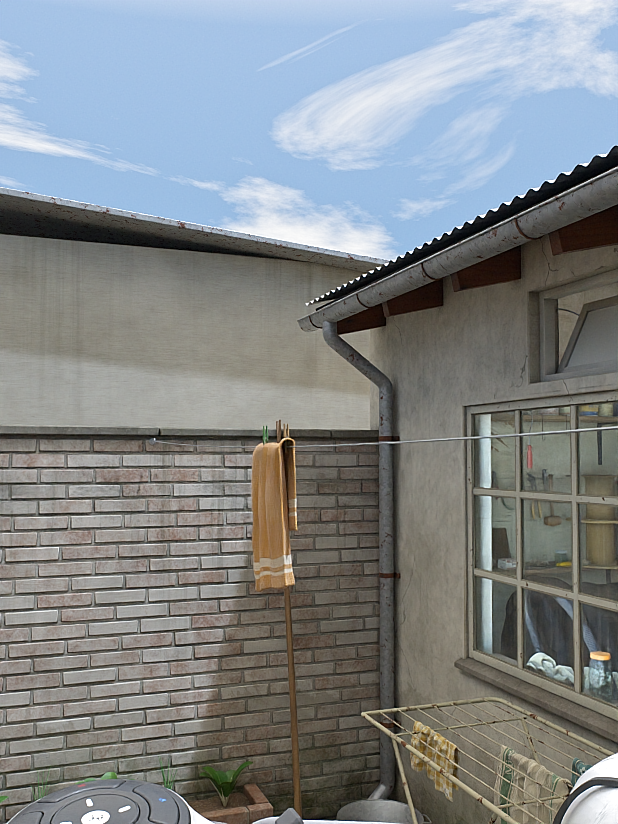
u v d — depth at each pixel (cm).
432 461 386.3
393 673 414.5
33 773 370.4
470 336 356.6
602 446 489.7
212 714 400.3
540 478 472.3
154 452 397.1
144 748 388.8
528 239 256.3
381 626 415.4
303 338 556.6
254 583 410.9
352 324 429.5
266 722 409.5
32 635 373.2
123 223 507.2
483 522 362.9
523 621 322.5
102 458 387.7
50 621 376.1
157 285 523.3
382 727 273.4
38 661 373.4
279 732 411.9
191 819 30.4
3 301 490.4
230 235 515.8
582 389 286.5
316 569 422.5
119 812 30.1
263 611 412.1
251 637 408.9
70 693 377.9
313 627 420.8
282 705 413.2
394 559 422.1
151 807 30.3
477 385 350.6
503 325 332.9
